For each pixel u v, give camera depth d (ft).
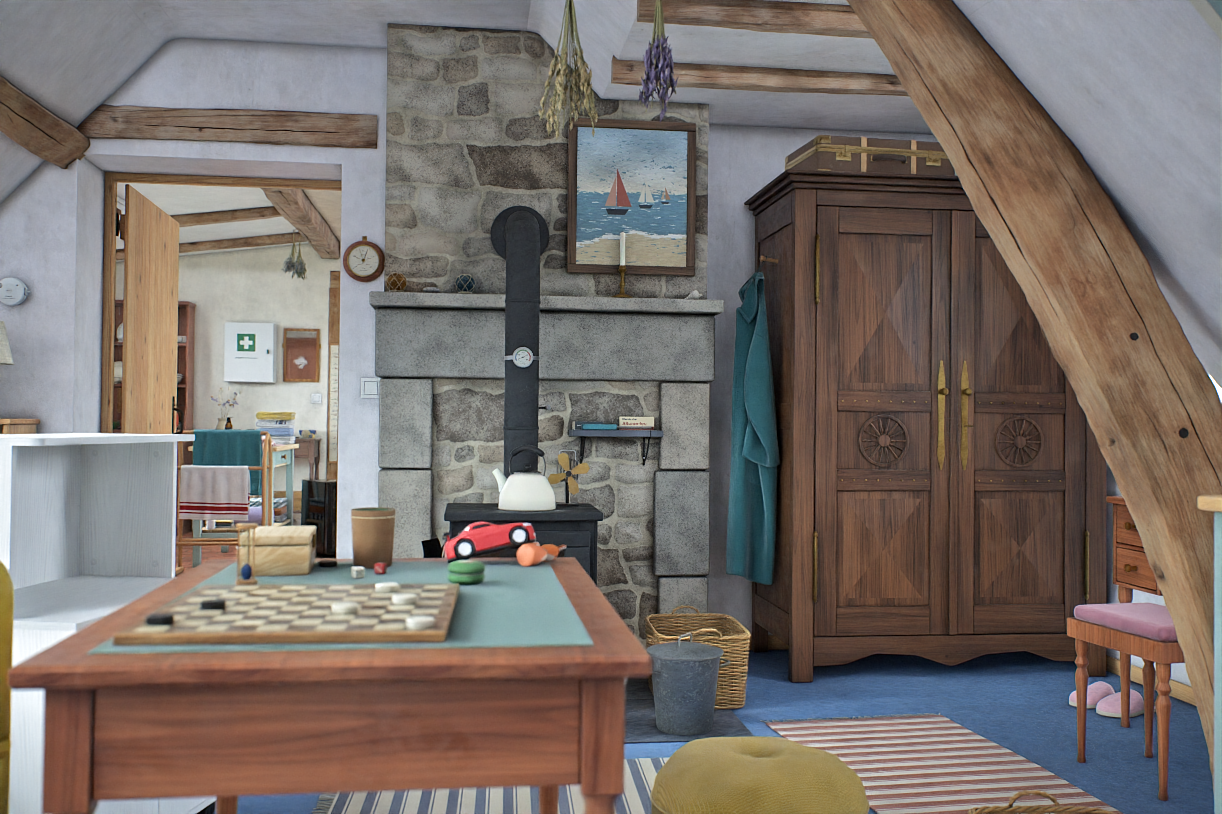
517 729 3.679
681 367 14.163
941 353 13.723
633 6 11.138
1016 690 13.178
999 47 6.977
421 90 13.902
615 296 13.914
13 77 12.249
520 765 3.678
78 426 14.460
